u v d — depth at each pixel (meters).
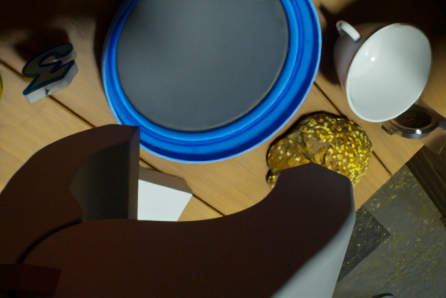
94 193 0.152
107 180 0.158
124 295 0.093
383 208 2.102
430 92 0.526
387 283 2.479
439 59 0.504
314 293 0.115
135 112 0.407
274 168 0.490
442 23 0.478
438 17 0.472
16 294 0.089
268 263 0.106
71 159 0.140
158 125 0.427
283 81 0.438
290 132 0.478
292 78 0.438
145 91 0.406
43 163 0.135
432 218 2.297
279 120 0.440
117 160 0.161
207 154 0.438
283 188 0.140
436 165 1.318
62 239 0.106
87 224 0.112
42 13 0.345
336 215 0.130
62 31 0.358
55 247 0.103
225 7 0.387
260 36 0.413
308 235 0.117
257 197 0.521
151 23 0.375
